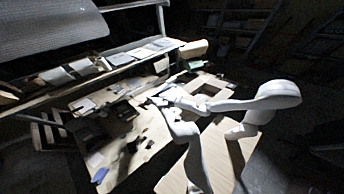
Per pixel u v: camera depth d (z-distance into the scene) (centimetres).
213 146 81.6
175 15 372.1
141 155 83.3
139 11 677.1
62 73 54.1
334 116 172.4
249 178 127.6
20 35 43.0
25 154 172.5
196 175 37.5
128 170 76.9
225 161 74.1
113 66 70.4
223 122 95.0
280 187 119.8
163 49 83.4
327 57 189.2
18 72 363.1
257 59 299.8
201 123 184.2
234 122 94.1
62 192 133.7
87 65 58.8
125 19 452.4
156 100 77.6
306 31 208.0
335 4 169.7
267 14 225.1
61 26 48.1
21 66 425.4
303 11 193.7
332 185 90.9
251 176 128.7
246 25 226.3
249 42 244.7
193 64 128.5
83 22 51.7
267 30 240.5
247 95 219.9
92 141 88.8
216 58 322.6
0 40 41.0
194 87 112.8
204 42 118.0
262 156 142.2
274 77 252.1
